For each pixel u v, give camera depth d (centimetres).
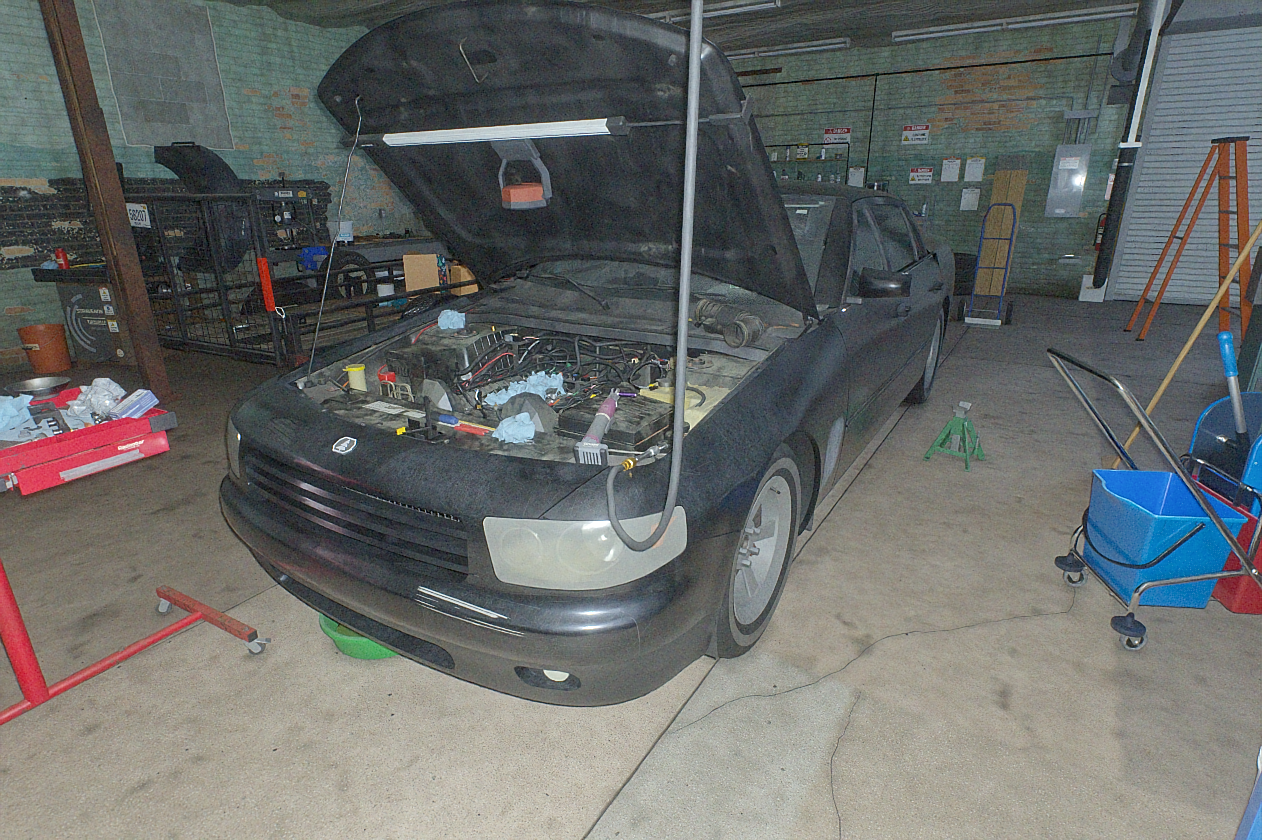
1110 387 499.6
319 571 182.1
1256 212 771.1
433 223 286.1
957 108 902.3
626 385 217.5
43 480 162.5
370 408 220.0
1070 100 836.3
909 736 186.2
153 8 608.1
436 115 230.5
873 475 352.7
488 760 179.6
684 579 162.0
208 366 581.5
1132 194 822.9
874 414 305.6
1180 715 192.7
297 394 233.3
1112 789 169.4
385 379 259.2
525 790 170.6
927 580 259.2
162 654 221.7
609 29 166.0
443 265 655.5
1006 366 559.1
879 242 334.2
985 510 314.0
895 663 214.5
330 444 182.3
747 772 175.2
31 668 186.5
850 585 256.4
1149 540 209.9
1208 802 165.6
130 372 564.6
